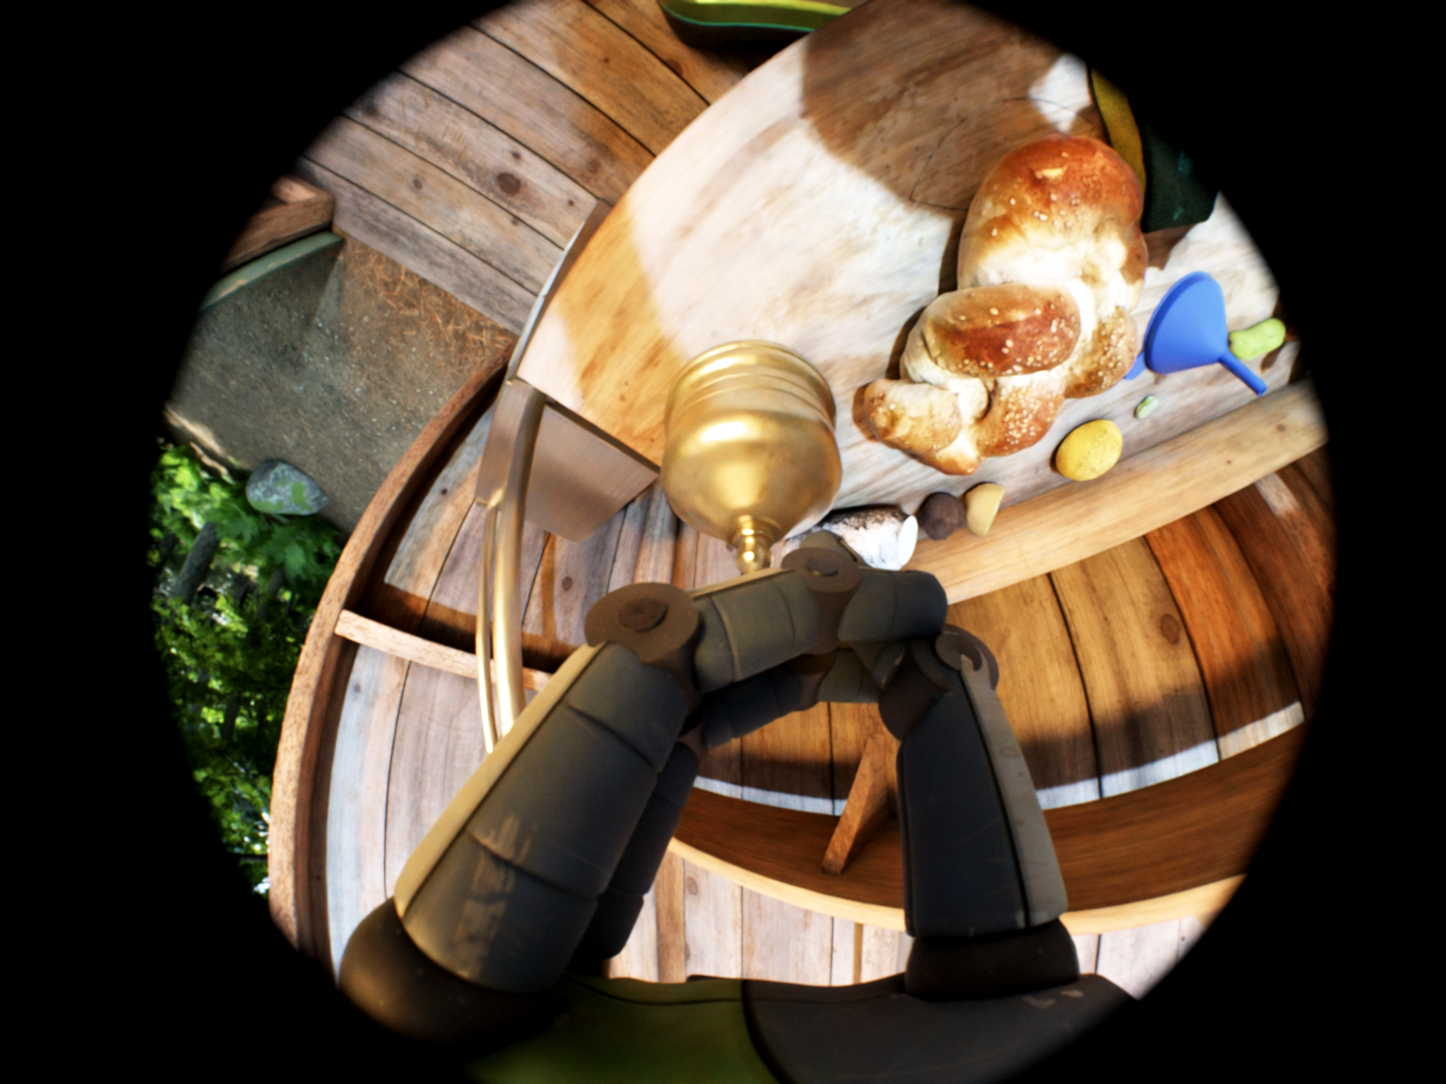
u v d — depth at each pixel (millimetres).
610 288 121
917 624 51
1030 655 281
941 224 83
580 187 412
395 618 371
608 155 351
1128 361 65
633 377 174
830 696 64
